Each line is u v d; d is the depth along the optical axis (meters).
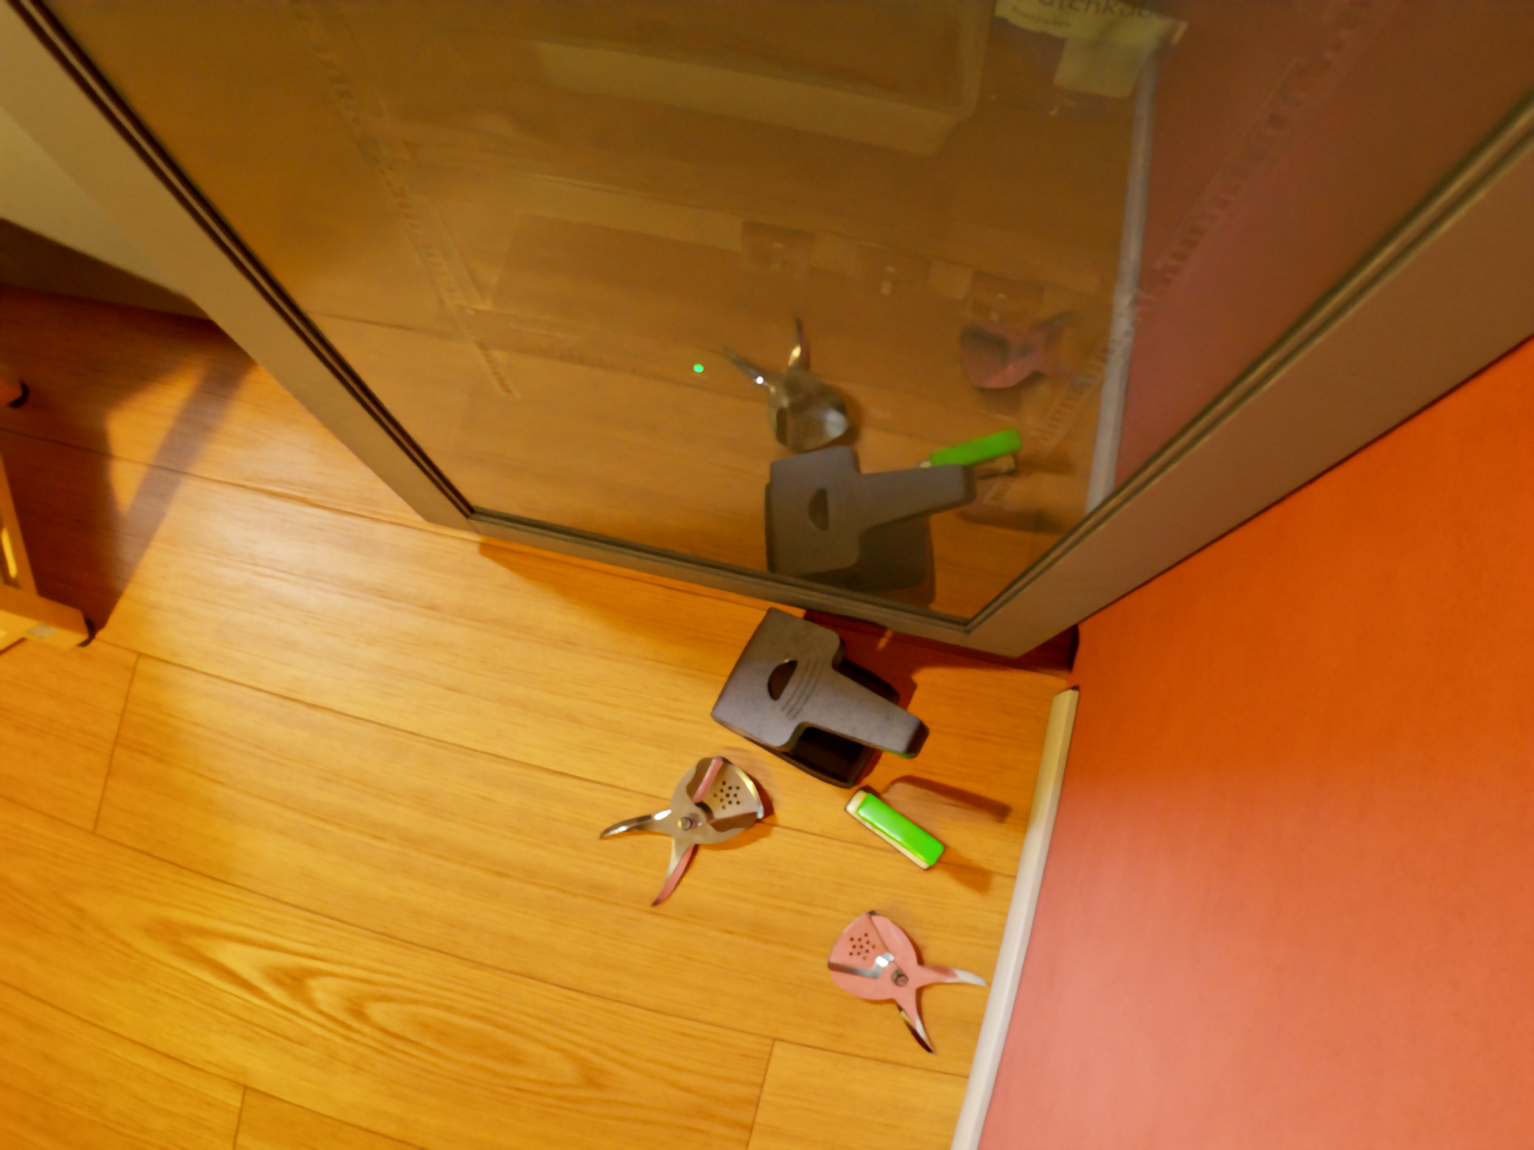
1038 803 1.068
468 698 1.123
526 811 1.099
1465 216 0.263
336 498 1.168
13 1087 1.033
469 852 1.091
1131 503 0.566
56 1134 1.023
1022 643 0.982
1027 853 1.061
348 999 1.060
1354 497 0.560
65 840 1.093
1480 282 0.289
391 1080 1.043
